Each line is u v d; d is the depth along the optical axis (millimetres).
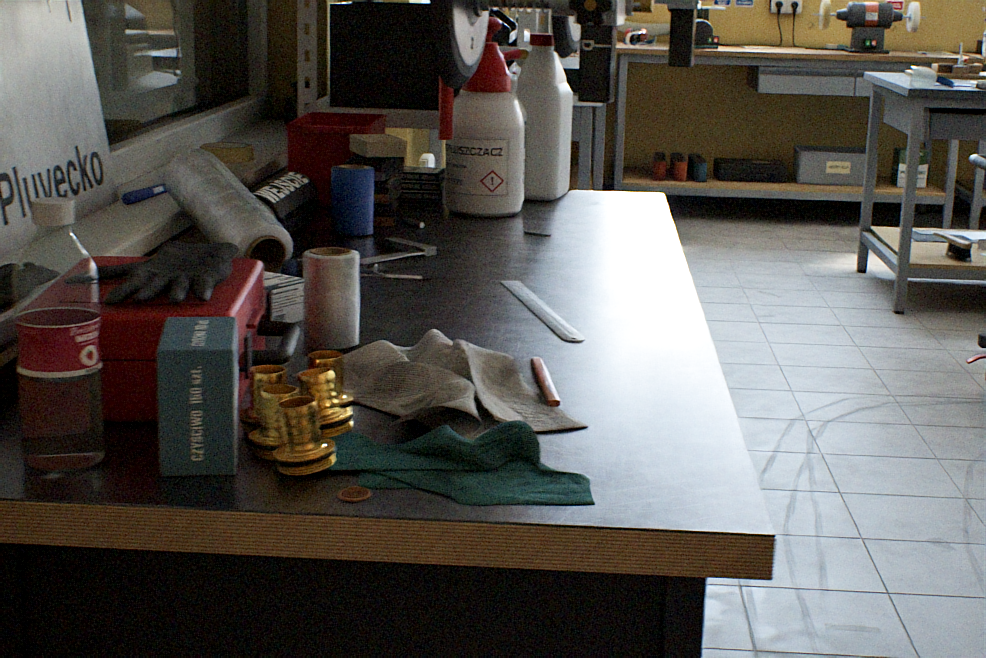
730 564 1101
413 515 1114
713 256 6729
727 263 6574
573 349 1615
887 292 6055
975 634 2904
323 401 1273
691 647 1270
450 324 1714
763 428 4190
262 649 1310
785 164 7745
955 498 3664
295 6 3211
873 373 4805
